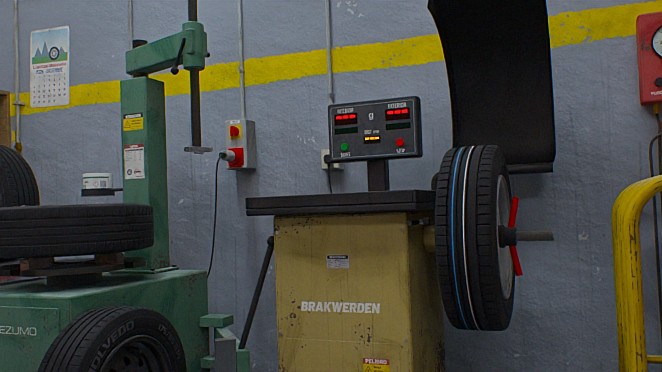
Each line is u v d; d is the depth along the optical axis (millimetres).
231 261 3002
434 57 2632
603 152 2369
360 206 1901
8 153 2912
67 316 1985
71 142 3413
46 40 3496
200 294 2661
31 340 2035
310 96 2854
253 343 2947
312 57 2854
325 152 2765
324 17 2834
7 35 3620
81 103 3390
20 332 2054
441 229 1796
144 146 2697
